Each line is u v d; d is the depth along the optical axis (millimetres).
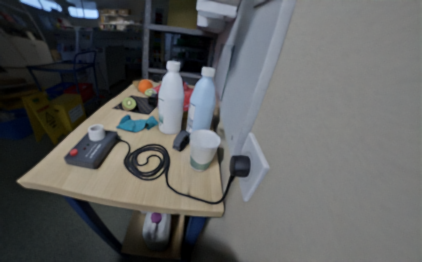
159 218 635
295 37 147
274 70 196
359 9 77
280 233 139
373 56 68
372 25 70
